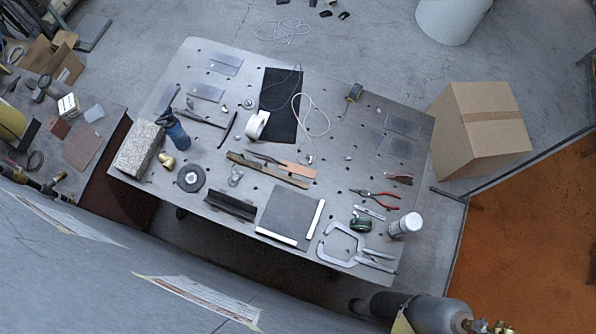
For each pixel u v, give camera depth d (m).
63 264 0.335
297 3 2.717
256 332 0.481
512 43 2.709
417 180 1.288
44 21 2.372
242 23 2.628
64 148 1.295
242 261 2.039
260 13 2.668
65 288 0.261
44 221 0.522
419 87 2.476
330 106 1.381
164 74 1.417
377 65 2.526
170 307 0.408
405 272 2.035
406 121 1.363
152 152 1.273
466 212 2.168
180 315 0.390
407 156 1.313
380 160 1.311
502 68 2.593
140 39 2.571
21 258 0.262
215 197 1.231
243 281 1.574
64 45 2.117
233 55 1.453
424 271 2.038
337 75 2.482
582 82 2.624
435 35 2.597
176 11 2.673
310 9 2.697
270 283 2.001
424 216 2.155
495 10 2.847
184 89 1.393
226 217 1.225
